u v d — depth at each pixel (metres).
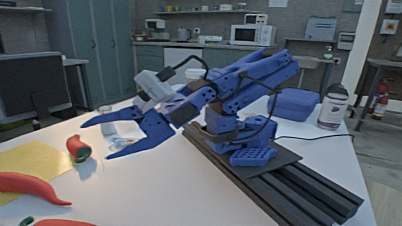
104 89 2.665
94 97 2.557
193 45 2.509
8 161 0.388
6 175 0.299
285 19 2.486
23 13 1.970
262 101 0.855
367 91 2.450
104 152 0.445
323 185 0.316
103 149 0.457
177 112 0.257
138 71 3.060
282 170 0.357
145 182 0.358
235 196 0.333
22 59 1.124
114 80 2.775
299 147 0.495
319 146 0.501
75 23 2.090
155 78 0.203
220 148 0.339
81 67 2.054
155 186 0.350
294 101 0.637
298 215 0.251
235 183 0.357
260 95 0.303
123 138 0.509
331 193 0.290
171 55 2.725
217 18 2.827
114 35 2.580
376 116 2.121
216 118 0.304
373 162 1.610
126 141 0.495
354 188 0.352
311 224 0.237
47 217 0.271
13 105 1.174
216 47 2.401
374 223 0.276
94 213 0.286
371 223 0.276
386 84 2.169
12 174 0.303
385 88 2.155
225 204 0.316
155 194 0.331
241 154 0.350
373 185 0.734
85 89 2.166
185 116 0.264
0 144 0.450
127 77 2.971
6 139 1.762
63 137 0.501
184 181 0.366
